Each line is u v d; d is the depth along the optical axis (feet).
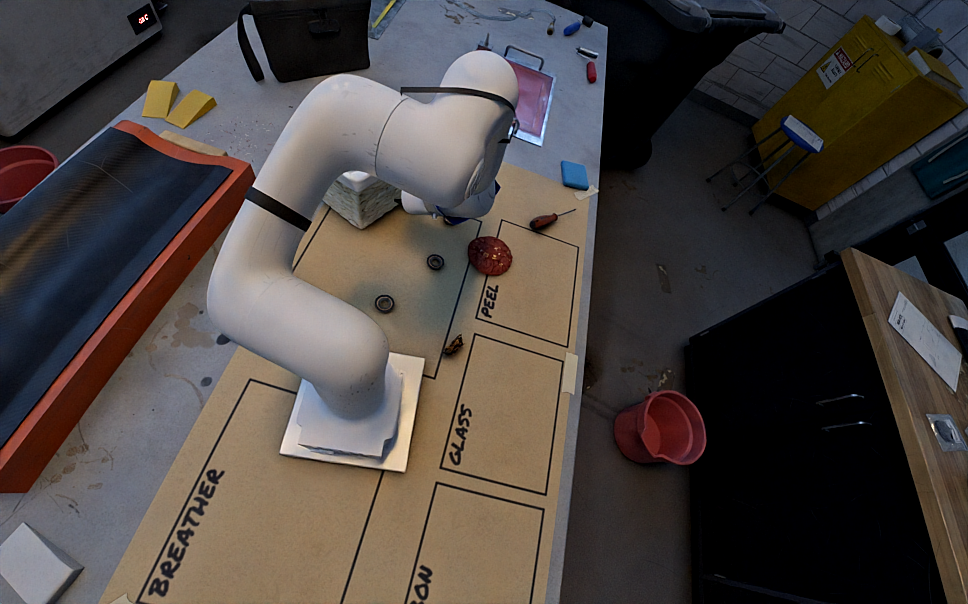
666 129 9.598
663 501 5.016
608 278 6.614
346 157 1.047
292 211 1.024
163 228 1.765
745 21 4.711
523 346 2.208
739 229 8.396
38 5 4.543
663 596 4.450
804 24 8.567
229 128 2.397
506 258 2.414
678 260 7.326
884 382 3.109
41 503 1.335
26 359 1.403
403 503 1.682
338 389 1.028
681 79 5.855
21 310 1.510
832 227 8.594
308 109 0.964
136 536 1.373
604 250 6.906
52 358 1.397
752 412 4.444
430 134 0.975
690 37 4.689
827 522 3.240
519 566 1.679
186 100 2.351
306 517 1.560
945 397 3.077
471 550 1.662
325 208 2.295
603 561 4.477
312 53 2.690
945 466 2.687
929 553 2.495
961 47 6.697
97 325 1.497
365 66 3.012
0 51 4.327
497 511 1.766
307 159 0.997
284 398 1.753
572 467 1.957
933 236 6.327
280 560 1.467
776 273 8.024
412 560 1.587
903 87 6.393
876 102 6.839
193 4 7.283
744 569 3.854
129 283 1.608
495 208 2.652
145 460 1.496
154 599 1.303
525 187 2.831
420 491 1.723
